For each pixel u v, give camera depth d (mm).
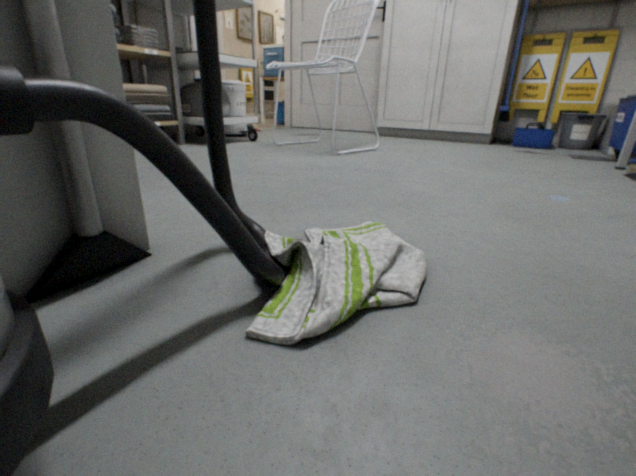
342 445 258
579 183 1221
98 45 452
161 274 504
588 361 351
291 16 3249
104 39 456
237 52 4701
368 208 852
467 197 983
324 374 326
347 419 280
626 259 598
